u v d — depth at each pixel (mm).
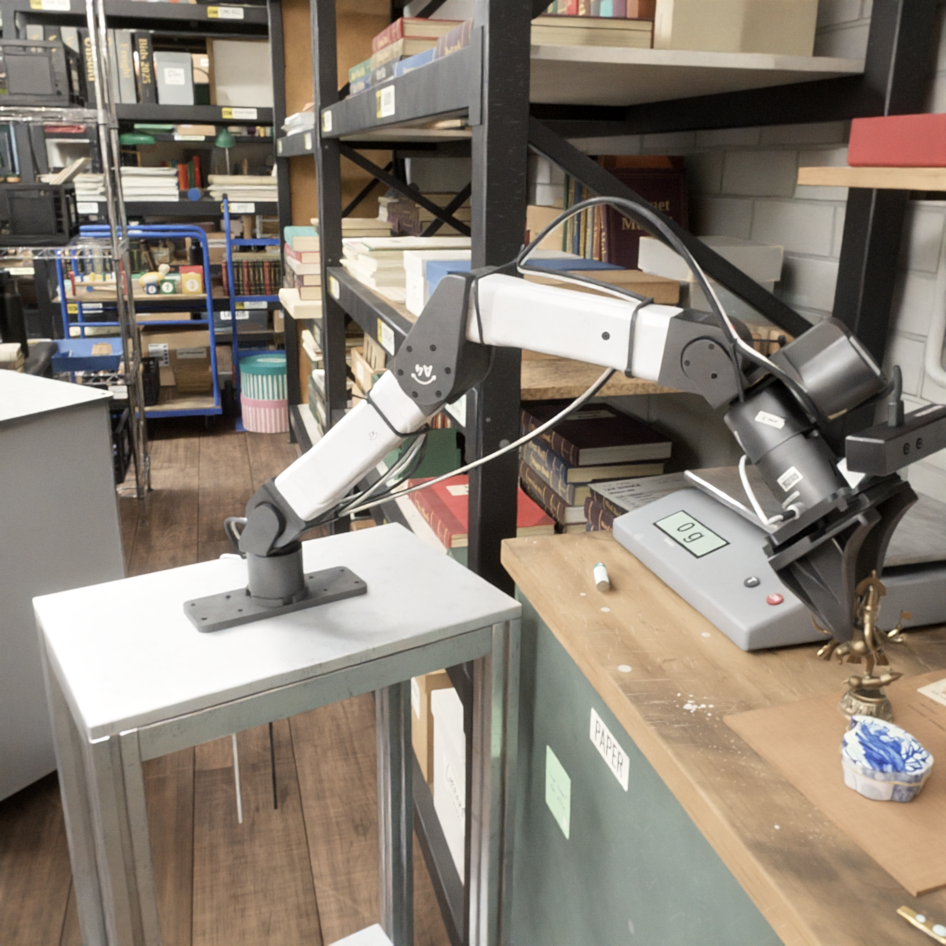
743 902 683
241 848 1928
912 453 669
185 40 6967
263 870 1869
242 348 5455
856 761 676
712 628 940
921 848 631
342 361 2852
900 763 667
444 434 2187
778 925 602
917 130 928
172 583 1114
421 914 1764
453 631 1028
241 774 2161
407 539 1253
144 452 3954
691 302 1509
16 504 1836
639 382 1325
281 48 4160
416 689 2014
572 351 817
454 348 839
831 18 1452
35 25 5052
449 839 1787
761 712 787
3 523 1819
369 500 1058
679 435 2030
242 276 5328
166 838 1954
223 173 10291
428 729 1935
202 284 4754
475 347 891
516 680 1099
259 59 5294
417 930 1727
